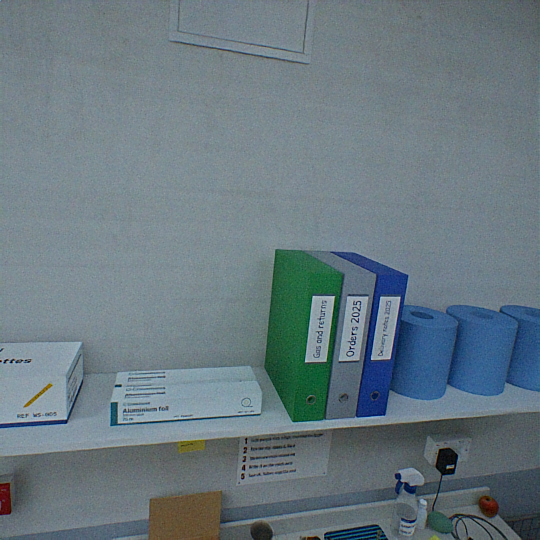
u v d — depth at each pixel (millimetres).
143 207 926
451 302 1205
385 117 1022
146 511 1109
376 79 994
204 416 832
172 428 796
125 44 843
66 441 732
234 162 954
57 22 805
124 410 785
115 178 897
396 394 1006
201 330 1029
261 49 906
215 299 1019
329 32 940
